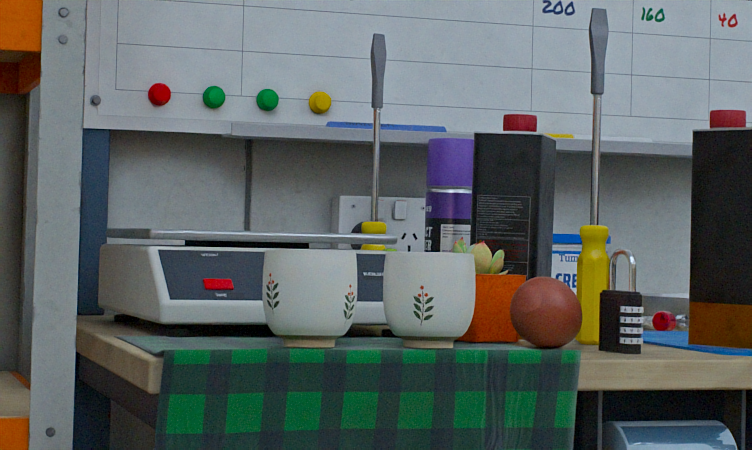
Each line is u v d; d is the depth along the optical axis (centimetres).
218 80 179.6
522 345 143.5
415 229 188.3
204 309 140.8
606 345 138.1
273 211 187.0
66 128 133.3
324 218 188.9
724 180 143.1
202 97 179.0
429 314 132.2
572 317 138.0
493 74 190.0
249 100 180.7
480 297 143.1
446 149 175.4
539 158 151.0
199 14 179.1
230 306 141.7
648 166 202.3
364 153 190.6
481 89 189.5
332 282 129.6
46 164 132.7
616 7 195.1
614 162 200.8
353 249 167.4
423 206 188.6
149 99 176.9
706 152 144.5
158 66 177.6
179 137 183.8
